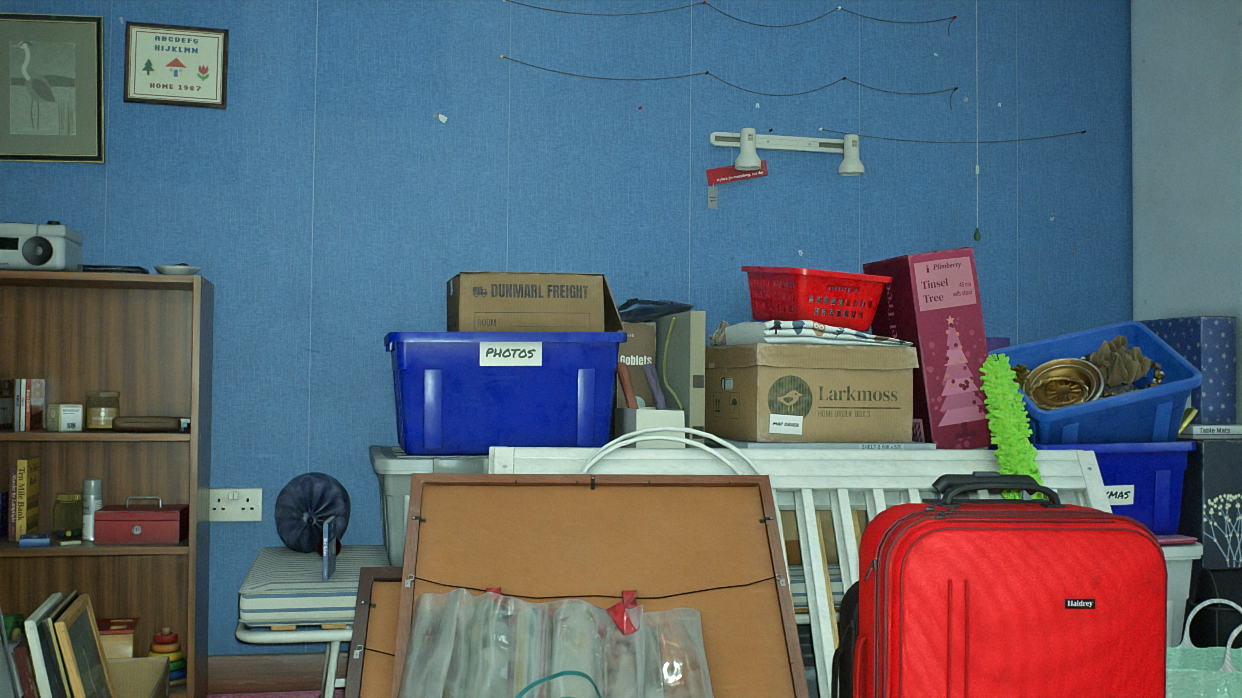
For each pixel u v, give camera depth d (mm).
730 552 2478
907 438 2961
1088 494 2705
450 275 3286
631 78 3414
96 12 3095
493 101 3324
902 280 3071
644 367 3112
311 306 3200
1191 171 3483
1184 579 2987
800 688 2245
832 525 2878
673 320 3005
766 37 3509
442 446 2842
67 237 2834
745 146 3389
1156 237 3634
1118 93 3771
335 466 3204
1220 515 3054
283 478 3173
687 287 3436
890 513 1917
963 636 1732
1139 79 3722
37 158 3038
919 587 1745
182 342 3096
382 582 2410
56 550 2762
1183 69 3521
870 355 2930
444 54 3296
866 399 2931
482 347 2847
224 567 3134
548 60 3361
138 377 3070
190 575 2822
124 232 3098
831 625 2570
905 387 2962
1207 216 3415
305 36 3214
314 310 3202
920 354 3031
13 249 2774
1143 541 1756
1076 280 3720
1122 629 1740
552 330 2913
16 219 3040
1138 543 1755
